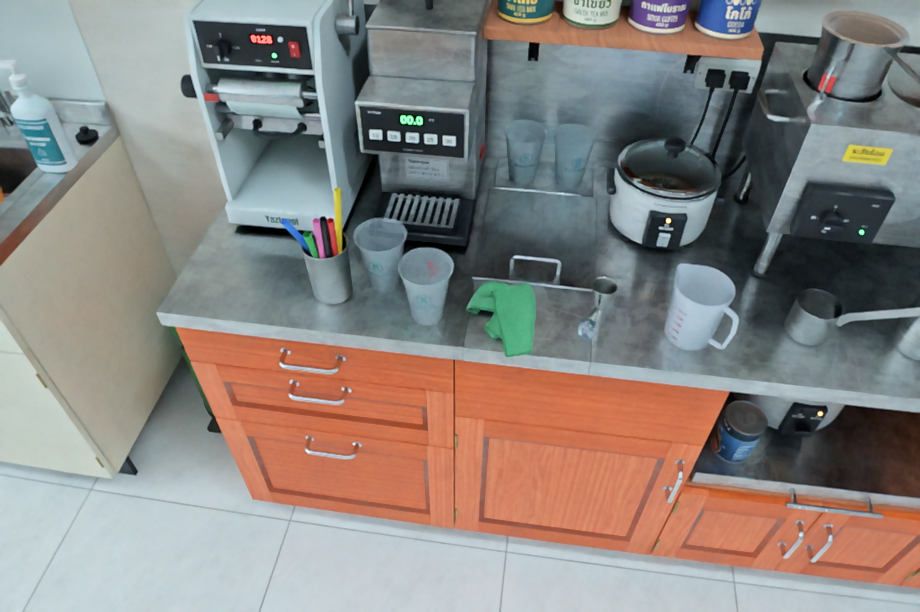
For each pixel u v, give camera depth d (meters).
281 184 1.400
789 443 1.497
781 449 1.486
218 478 1.933
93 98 1.621
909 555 1.513
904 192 1.097
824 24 1.066
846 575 1.622
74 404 1.625
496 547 1.795
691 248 1.354
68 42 1.519
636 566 1.759
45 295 1.485
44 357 1.502
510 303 1.221
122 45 1.508
